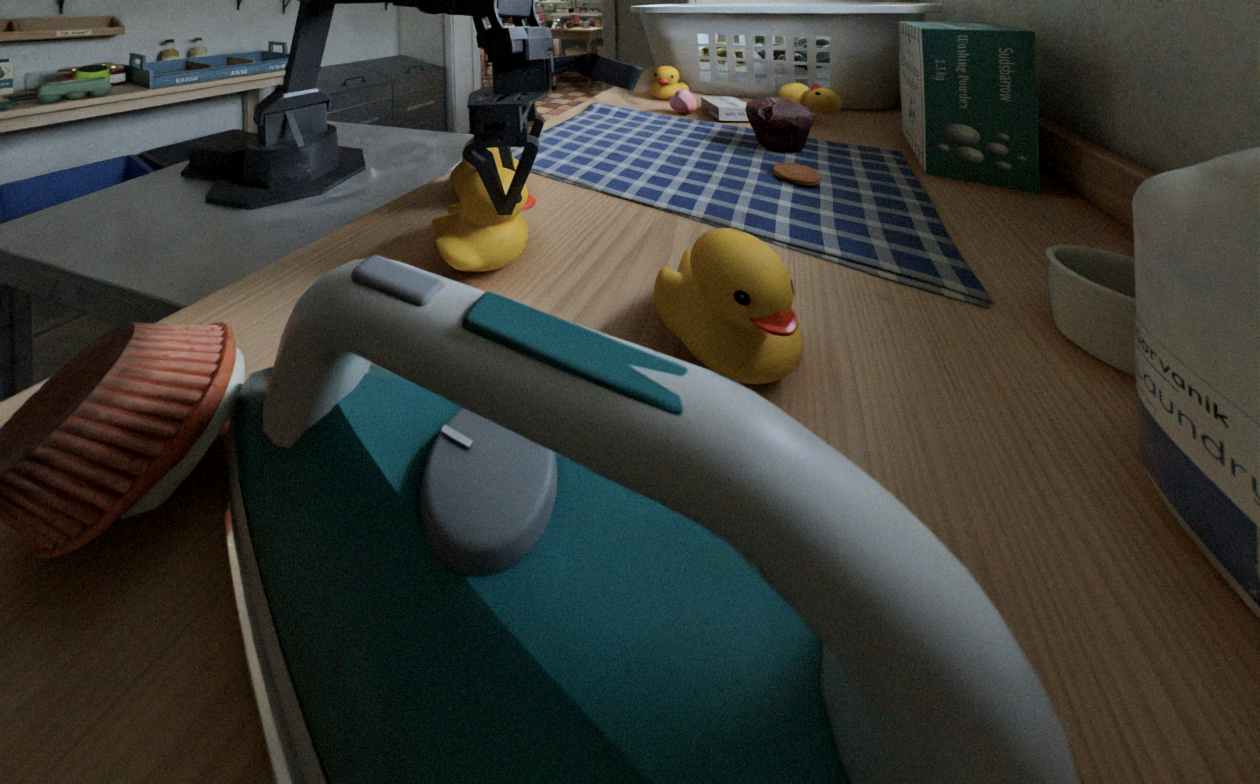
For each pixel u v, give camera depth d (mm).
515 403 100
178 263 411
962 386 202
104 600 134
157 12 1758
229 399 173
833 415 189
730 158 490
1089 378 206
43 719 112
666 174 448
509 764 77
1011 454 172
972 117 421
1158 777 101
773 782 73
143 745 107
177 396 159
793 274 286
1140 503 155
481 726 82
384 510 114
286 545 121
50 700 115
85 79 1302
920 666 65
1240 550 127
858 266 292
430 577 101
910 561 73
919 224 341
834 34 688
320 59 604
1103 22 382
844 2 988
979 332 235
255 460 146
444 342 114
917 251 305
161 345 171
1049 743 62
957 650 66
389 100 2179
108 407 148
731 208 372
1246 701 112
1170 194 150
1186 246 140
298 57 576
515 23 367
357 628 100
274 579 120
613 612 93
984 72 416
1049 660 119
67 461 137
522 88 317
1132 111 353
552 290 274
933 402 195
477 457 121
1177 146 312
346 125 870
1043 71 474
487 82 4265
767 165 468
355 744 89
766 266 205
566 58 332
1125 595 131
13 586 138
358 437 132
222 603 133
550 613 93
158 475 146
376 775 85
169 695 115
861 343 228
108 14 1631
